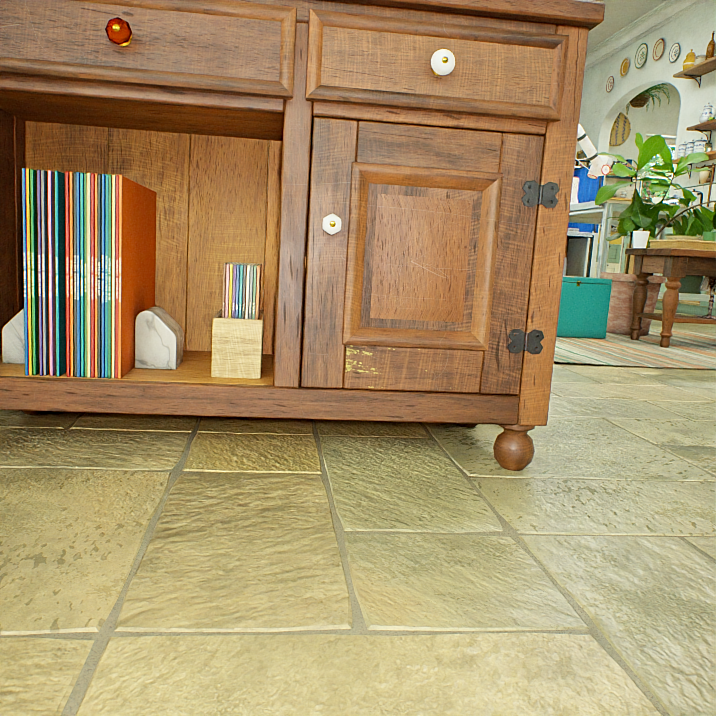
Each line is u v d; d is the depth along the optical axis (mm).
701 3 6785
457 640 649
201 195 1384
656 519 998
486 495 1056
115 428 1308
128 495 969
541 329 1133
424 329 1117
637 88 8007
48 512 892
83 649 599
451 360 1124
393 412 1127
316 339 1093
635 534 939
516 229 1101
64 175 1068
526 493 1077
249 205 1398
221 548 816
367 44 1011
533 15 1030
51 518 874
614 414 1704
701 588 787
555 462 1257
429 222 1084
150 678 565
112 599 686
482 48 1030
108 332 1080
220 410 1094
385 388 1119
